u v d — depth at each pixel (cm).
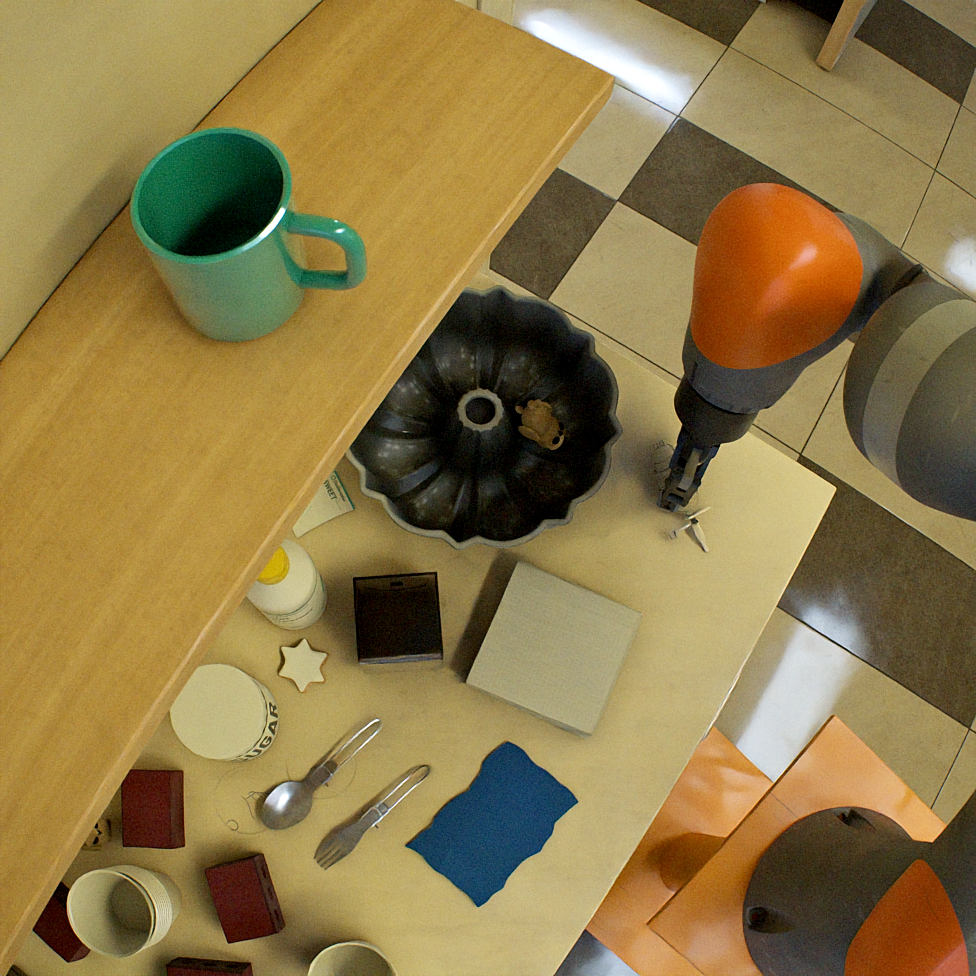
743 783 180.8
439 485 101.0
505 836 91.9
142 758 92.5
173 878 89.4
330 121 57.6
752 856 107.6
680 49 229.9
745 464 103.8
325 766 92.5
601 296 208.6
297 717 94.6
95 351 52.8
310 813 92.0
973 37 242.0
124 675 48.1
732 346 75.8
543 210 213.9
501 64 59.4
